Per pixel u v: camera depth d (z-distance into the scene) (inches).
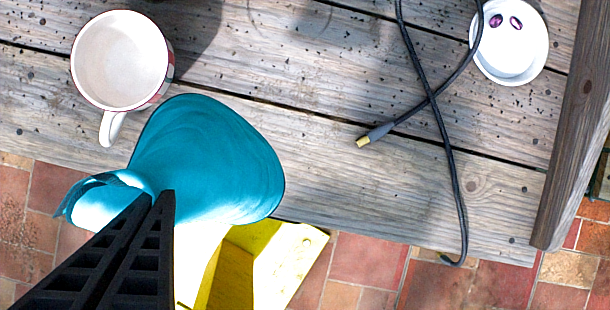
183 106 12.79
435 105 23.35
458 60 23.87
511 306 62.98
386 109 23.66
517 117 24.35
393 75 23.60
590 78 22.45
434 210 24.19
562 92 24.53
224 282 43.77
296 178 23.43
